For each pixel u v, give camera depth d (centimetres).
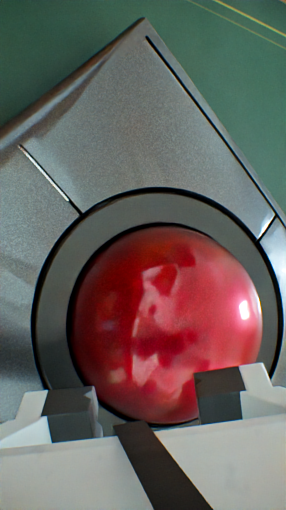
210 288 20.6
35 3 25.2
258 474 10.1
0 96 24.6
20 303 21.2
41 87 25.1
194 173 23.5
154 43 24.2
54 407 15.8
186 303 20.2
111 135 22.9
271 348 24.0
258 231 24.1
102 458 11.2
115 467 10.9
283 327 24.2
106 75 23.4
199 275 20.6
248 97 28.0
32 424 15.0
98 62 23.5
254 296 21.8
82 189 22.2
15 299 21.2
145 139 23.2
